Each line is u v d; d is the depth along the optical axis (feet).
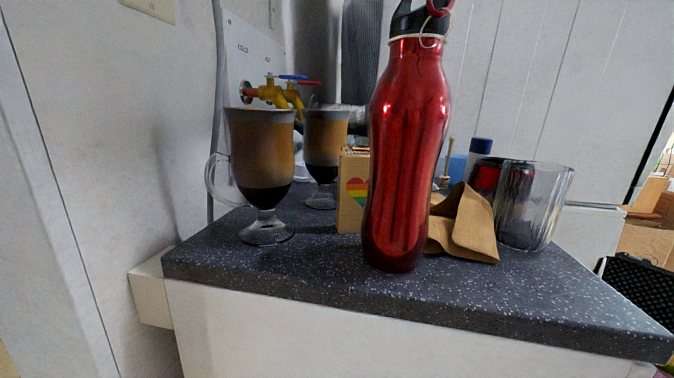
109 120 0.788
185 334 0.930
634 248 5.344
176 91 1.030
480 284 0.764
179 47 1.024
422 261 0.869
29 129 0.606
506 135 1.895
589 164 1.854
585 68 1.685
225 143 1.390
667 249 5.154
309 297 0.766
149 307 0.921
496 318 0.668
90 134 0.740
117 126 0.813
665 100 1.661
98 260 0.795
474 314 0.677
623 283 3.617
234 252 0.875
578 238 2.025
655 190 5.379
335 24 3.831
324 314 0.775
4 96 0.561
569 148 1.843
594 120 1.767
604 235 1.982
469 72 1.820
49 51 0.633
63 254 0.697
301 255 0.874
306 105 2.779
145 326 0.990
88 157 0.740
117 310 0.871
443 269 0.829
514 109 1.834
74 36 0.681
